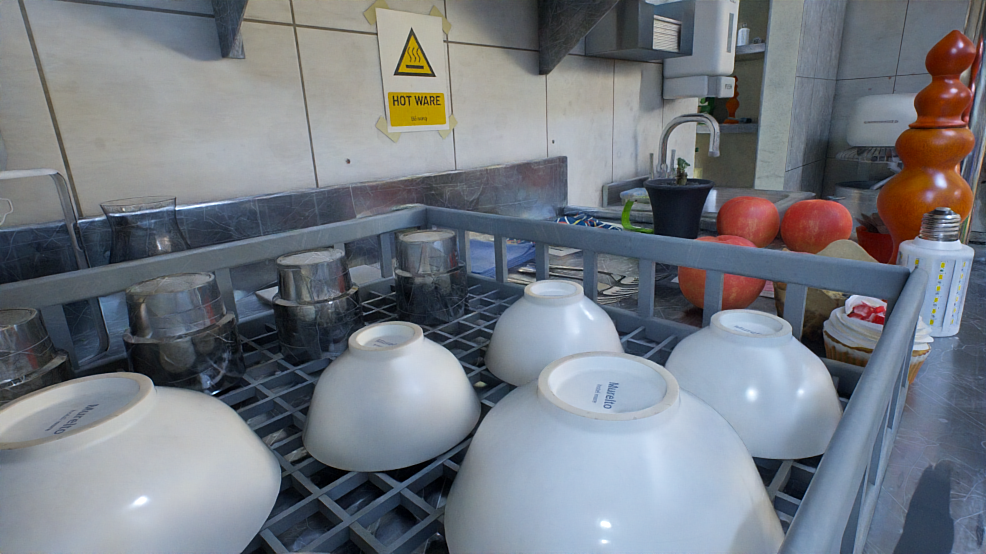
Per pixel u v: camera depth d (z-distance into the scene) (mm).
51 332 393
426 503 263
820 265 359
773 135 2296
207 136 588
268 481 269
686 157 1528
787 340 307
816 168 2700
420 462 292
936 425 331
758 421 288
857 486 165
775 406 287
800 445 284
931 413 344
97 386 263
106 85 517
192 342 363
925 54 2464
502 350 385
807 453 285
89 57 504
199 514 226
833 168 2812
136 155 543
